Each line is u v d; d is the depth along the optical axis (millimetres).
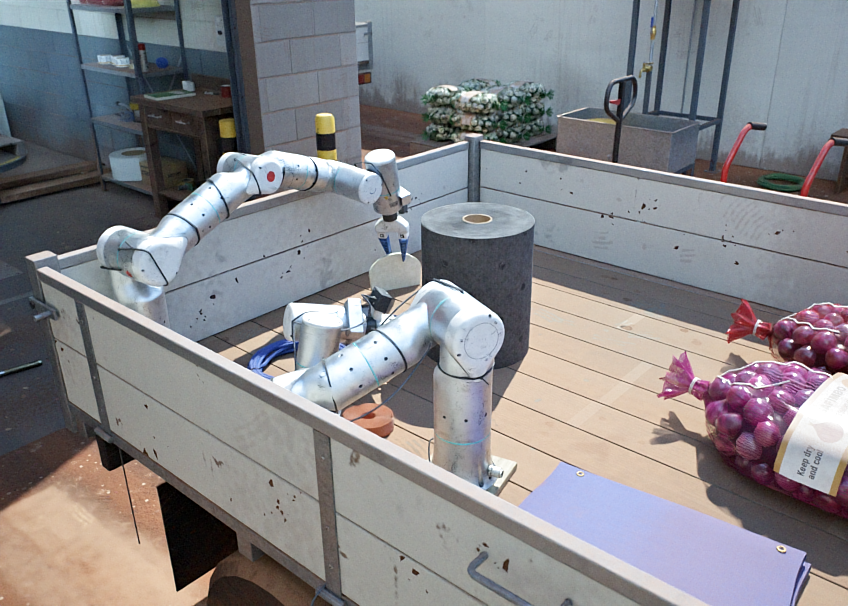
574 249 3002
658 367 2213
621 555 1455
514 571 1100
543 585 1070
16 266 5132
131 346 1698
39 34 7479
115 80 6831
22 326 4313
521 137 7830
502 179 3121
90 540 2745
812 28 6551
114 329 1728
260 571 1720
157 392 1686
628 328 2440
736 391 1727
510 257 2085
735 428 1699
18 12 7617
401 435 1915
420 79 9515
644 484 1734
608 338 2379
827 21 6462
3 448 3252
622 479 1751
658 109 7279
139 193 6644
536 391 2099
